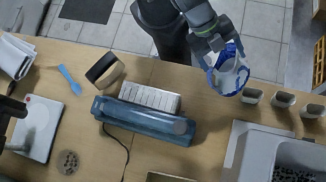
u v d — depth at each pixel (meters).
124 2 1.971
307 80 1.452
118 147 0.833
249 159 0.461
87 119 0.870
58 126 0.876
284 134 0.759
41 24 2.023
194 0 0.506
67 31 1.970
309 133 0.770
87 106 0.881
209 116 0.823
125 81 0.822
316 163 0.388
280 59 1.708
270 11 1.807
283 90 0.814
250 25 1.797
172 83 0.865
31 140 0.850
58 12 2.031
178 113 0.838
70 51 0.945
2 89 0.944
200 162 0.791
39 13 1.896
